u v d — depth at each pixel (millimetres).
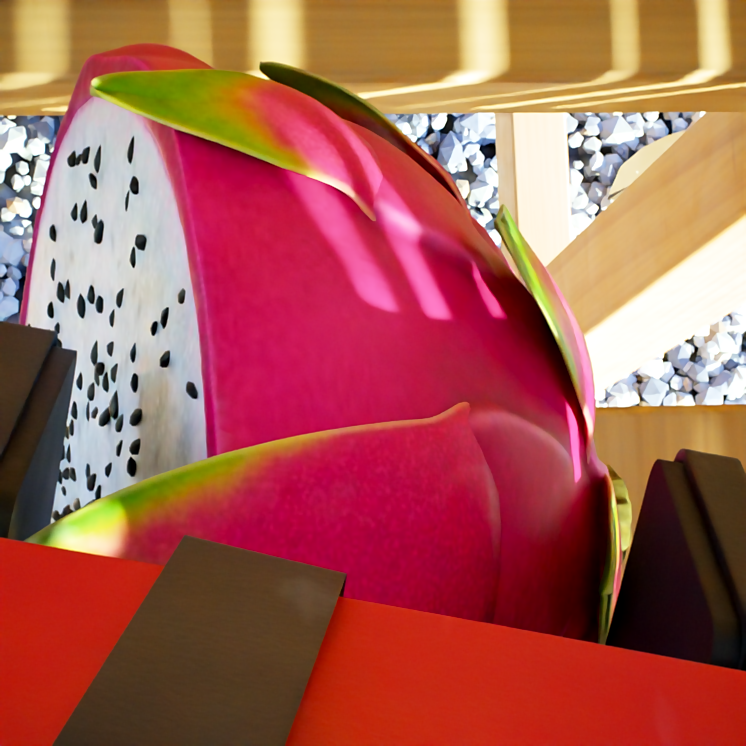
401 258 190
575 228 1123
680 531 176
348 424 178
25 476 160
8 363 177
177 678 102
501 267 208
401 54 372
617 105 393
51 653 106
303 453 173
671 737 111
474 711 109
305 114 192
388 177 195
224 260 180
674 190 656
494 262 207
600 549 212
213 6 369
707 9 380
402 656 113
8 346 181
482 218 1116
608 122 1131
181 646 105
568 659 117
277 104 192
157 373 191
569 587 199
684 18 379
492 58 374
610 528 199
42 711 101
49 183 240
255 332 178
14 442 165
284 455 172
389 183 194
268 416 175
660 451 347
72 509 224
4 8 365
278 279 181
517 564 188
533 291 196
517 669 115
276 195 186
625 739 109
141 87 187
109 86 186
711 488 182
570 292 801
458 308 193
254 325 178
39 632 108
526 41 375
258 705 101
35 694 102
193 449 180
